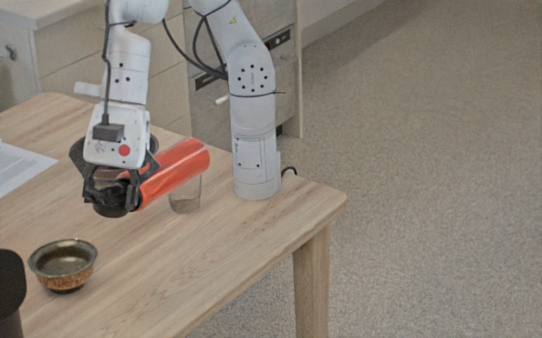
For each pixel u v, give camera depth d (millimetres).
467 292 3206
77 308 1924
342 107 4324
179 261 2047
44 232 2149
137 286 1979
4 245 2111
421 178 3809
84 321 1890
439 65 4664
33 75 2910
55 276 1904
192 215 2192
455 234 3485
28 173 2362
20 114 2623
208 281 1987
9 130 2548
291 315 3128
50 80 2935
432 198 3687
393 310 3138
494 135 4081
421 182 3784
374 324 3082
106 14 1709
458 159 3924
